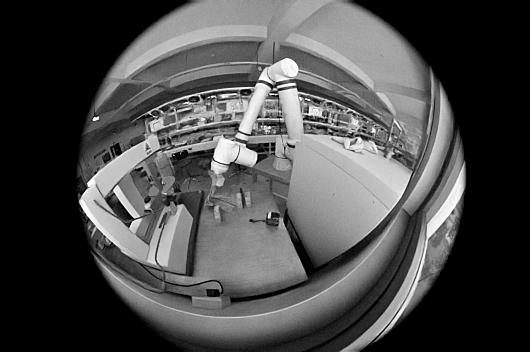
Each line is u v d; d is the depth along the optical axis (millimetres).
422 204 126
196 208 524
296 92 477
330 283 139
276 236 460
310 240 451
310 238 451
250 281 280
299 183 517
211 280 250
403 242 117
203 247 370
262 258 367
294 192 585
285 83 430
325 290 112
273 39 896
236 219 530
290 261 356
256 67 2269
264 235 463
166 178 866
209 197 558
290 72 375
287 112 563
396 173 180
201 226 462
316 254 397
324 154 319
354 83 2716
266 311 92
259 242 431
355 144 281
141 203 278
